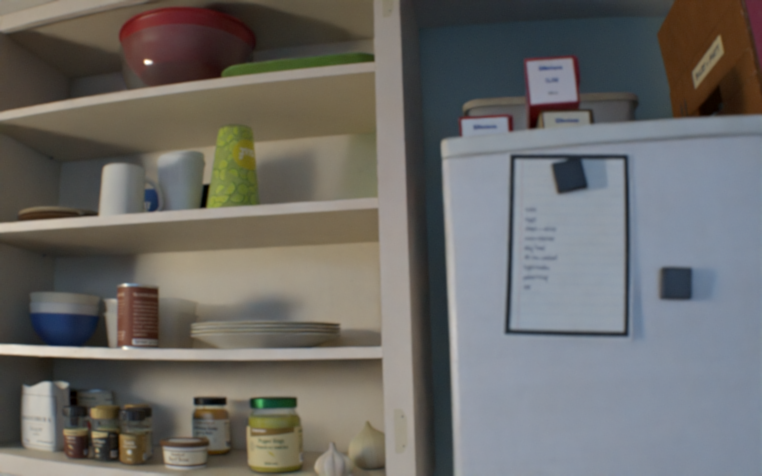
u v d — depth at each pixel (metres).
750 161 0.533
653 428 0.509
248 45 1.289
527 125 0.788
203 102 1.165
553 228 0.557
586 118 0.652
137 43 1.187
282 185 1.375
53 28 1.246
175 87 1.115
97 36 1.306
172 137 1.339
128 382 1.337
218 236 1.216
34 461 0.997
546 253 0.554
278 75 1.093
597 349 0.531
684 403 0.507
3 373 1.187
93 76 1.494
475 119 0.670
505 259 0.561
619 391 0.521
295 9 1.272
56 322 1.188
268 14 1.285
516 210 0.567
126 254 1.392
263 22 1.316
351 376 1.282
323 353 0.995
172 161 1.192
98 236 1.181
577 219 0.554
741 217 0.526
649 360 0.520
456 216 0.581
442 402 1.257
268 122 1.285
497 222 0.571
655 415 0.511
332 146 1.378
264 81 1.094
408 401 0.944
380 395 1.268
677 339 0.519
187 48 1.186
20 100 1.299
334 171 1.367
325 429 1.268
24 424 1.115
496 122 0.667
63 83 1.469
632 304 0.532
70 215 1.160
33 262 1.331
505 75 1.366
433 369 1.271
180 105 1.172
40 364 1.320
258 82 1.095
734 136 0.540
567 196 0.560
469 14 1.354
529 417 0.534
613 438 0.515
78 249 1.315
